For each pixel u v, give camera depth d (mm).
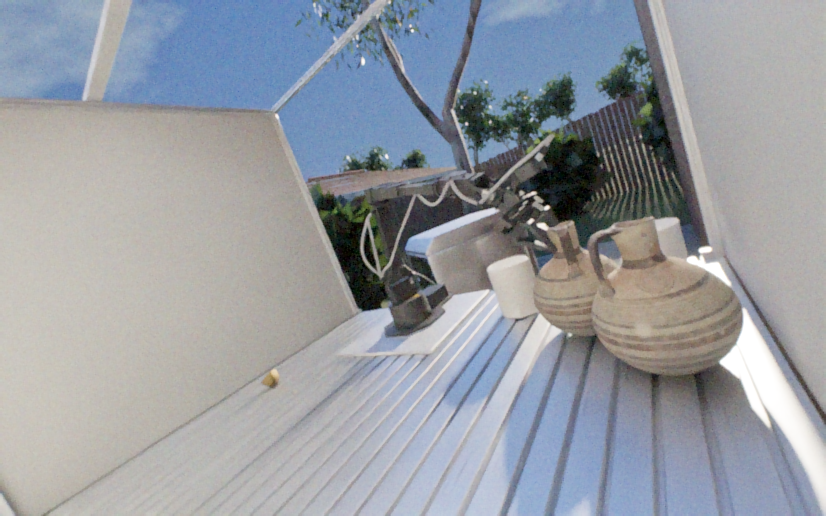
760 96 270
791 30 193
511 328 779
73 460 786
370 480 464
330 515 430
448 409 556
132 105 1011
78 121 920
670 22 621
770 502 271
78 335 835
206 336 1050
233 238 1177
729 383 397
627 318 423
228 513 509
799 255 278
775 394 361
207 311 1067
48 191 847
